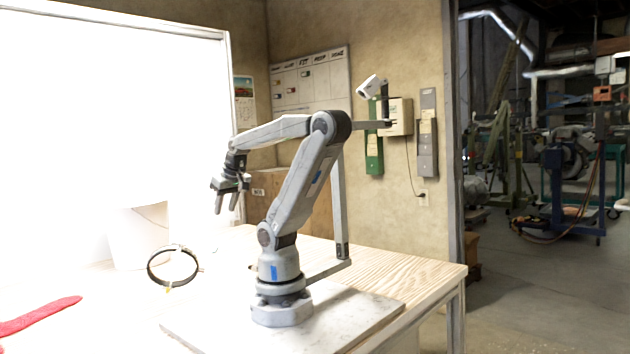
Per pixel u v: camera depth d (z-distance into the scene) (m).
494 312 2.554
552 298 2.697
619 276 2.990
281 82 3.384
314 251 1.620
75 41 1.592
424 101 2.483
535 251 3.658
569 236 4.042
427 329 2.392
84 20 1.614
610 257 3.390
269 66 3.469
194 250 1.745
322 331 0.934
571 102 10.018
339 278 1.309
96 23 1.648
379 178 2.805
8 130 1.440
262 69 3.425
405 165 2.643
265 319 0.968
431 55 2.418
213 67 2.070
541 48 9.626
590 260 3.349
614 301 2.603
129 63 1.751
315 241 1.766
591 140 3.882
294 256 1.002
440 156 2.458
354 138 2.919
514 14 11.306
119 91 1.723
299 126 0.869
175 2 2.835
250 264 1.508
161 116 1.867
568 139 4.035
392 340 1.019
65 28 1.565
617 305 2.547
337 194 1.149
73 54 1.588
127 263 1.519
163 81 1.870
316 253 1.592
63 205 1.575
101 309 1.182
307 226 2.804
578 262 3.320
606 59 8.526
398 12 2.539
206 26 3.021
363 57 2.774
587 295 2.710
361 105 2.837
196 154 2.009
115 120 1.713
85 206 1.634
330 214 2.935
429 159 2.433
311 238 1.819
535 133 6.854
